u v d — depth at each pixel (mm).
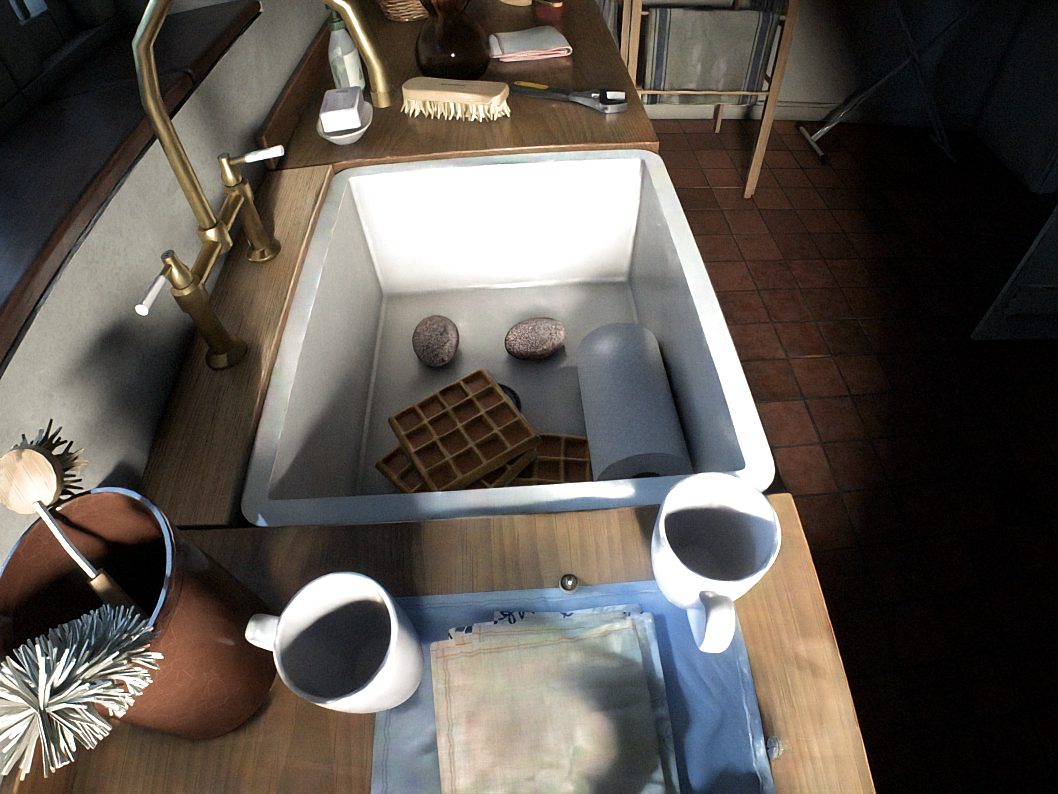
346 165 883
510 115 949
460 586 471
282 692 419
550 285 1062
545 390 916
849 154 2594
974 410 1674
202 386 607
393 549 491
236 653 368
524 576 475
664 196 810
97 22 751
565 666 422
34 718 163
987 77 2552
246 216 686
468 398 839
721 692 413
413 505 528
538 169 882
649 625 440
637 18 1758
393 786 379
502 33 1155
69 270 446
